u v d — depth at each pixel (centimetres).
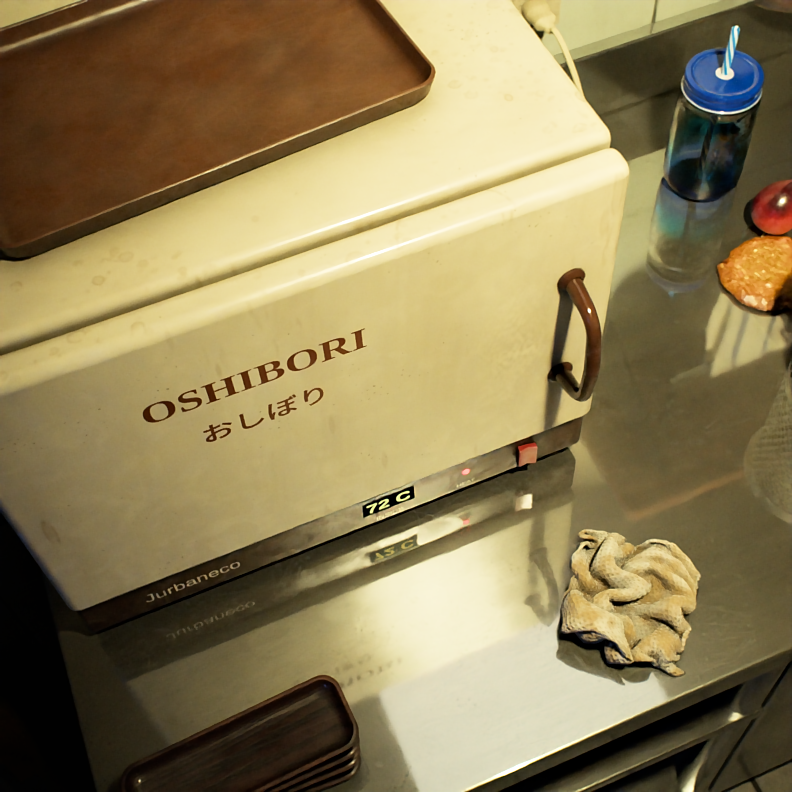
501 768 86.0
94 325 66.5
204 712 89.7
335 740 83.2
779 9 122.8
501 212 69.9
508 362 83.2
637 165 120.4
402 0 81.2
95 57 78.8
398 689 89.9
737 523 96.4
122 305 67.4
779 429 101.3
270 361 72.0
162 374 68.8
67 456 71.4
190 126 74.4
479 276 73.7
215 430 75.5
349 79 76.2
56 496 74.3
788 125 122.5
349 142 73.4
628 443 101.3
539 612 92.8
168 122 74.8
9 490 71.8
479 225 69.8
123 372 67.3
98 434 70.9
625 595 90.0
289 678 90.9
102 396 68.2
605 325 108.8
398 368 78.2
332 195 70.8
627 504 97.9
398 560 96.1
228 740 83.6
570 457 100.8
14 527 75.4
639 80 122.8
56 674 181.4
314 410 78.2
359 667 91.1
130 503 78.2
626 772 115.8
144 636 93.5
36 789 142.9
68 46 79.6
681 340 107.3
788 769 167.2
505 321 78.9
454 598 93.9
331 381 76.3
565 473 100.0
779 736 140.3
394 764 86.6
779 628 91.0
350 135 73.7
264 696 90.2
